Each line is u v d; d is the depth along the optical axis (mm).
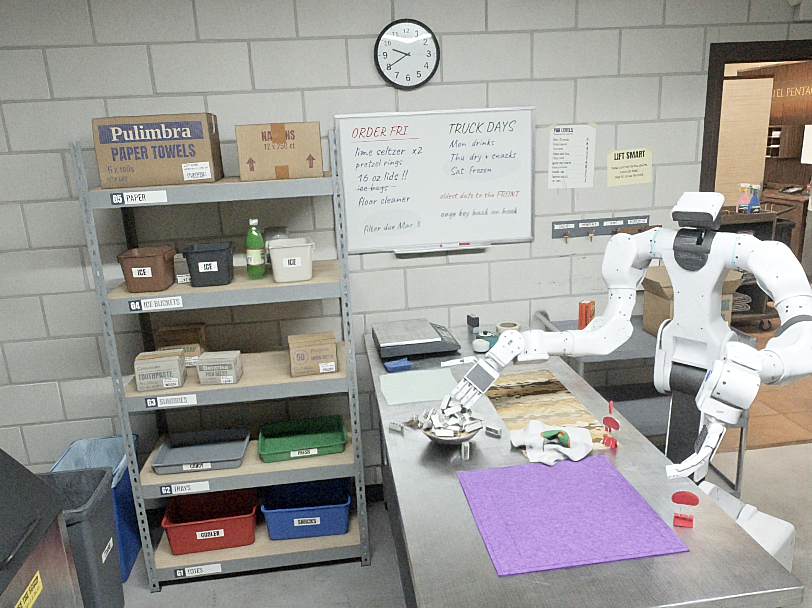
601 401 2085
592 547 1366
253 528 2676
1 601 1574
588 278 2990
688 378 2004
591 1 2667
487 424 1963
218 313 2809
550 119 2772
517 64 2696
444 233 2830
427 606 1225
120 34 2475
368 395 3001
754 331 5346
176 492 2491
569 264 2958
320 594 2532
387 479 2884
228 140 2627
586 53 2719
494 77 2698
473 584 1278
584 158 2835
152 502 3000
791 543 2230
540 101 2747
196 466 2533
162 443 2685
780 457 3370
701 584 1247
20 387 2780
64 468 2672
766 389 4210
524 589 1257
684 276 1913
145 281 2319
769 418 3807
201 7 2487
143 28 2480
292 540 2705
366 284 2860
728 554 1328
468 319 2853
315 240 2779
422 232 2816
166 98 2556
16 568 1611
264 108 2613
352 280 2847
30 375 2773
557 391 2176
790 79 7322
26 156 2545
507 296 2960
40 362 2764
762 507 2950
